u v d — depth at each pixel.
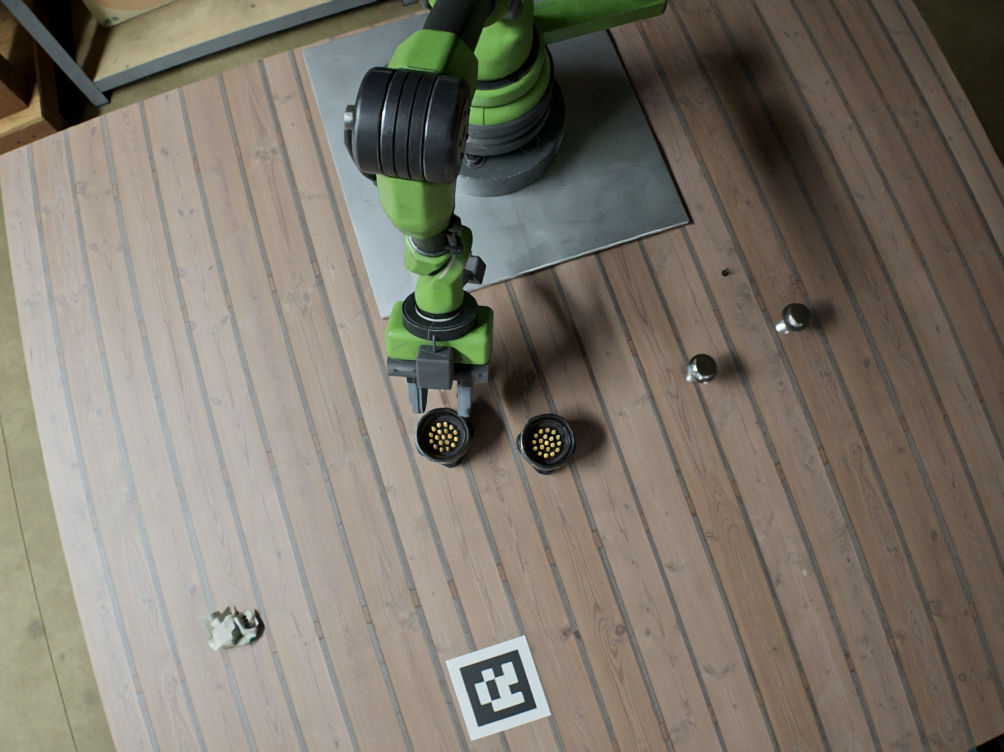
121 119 0.917
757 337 0.859
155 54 1.827
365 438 0.835
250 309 0.864
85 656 1.621
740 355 0.855
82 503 0.817
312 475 0.826
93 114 1.903
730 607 0.798
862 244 0.884
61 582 1.655
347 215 0.888
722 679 0.782
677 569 0.806
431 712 0.775
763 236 0.885
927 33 0.949
